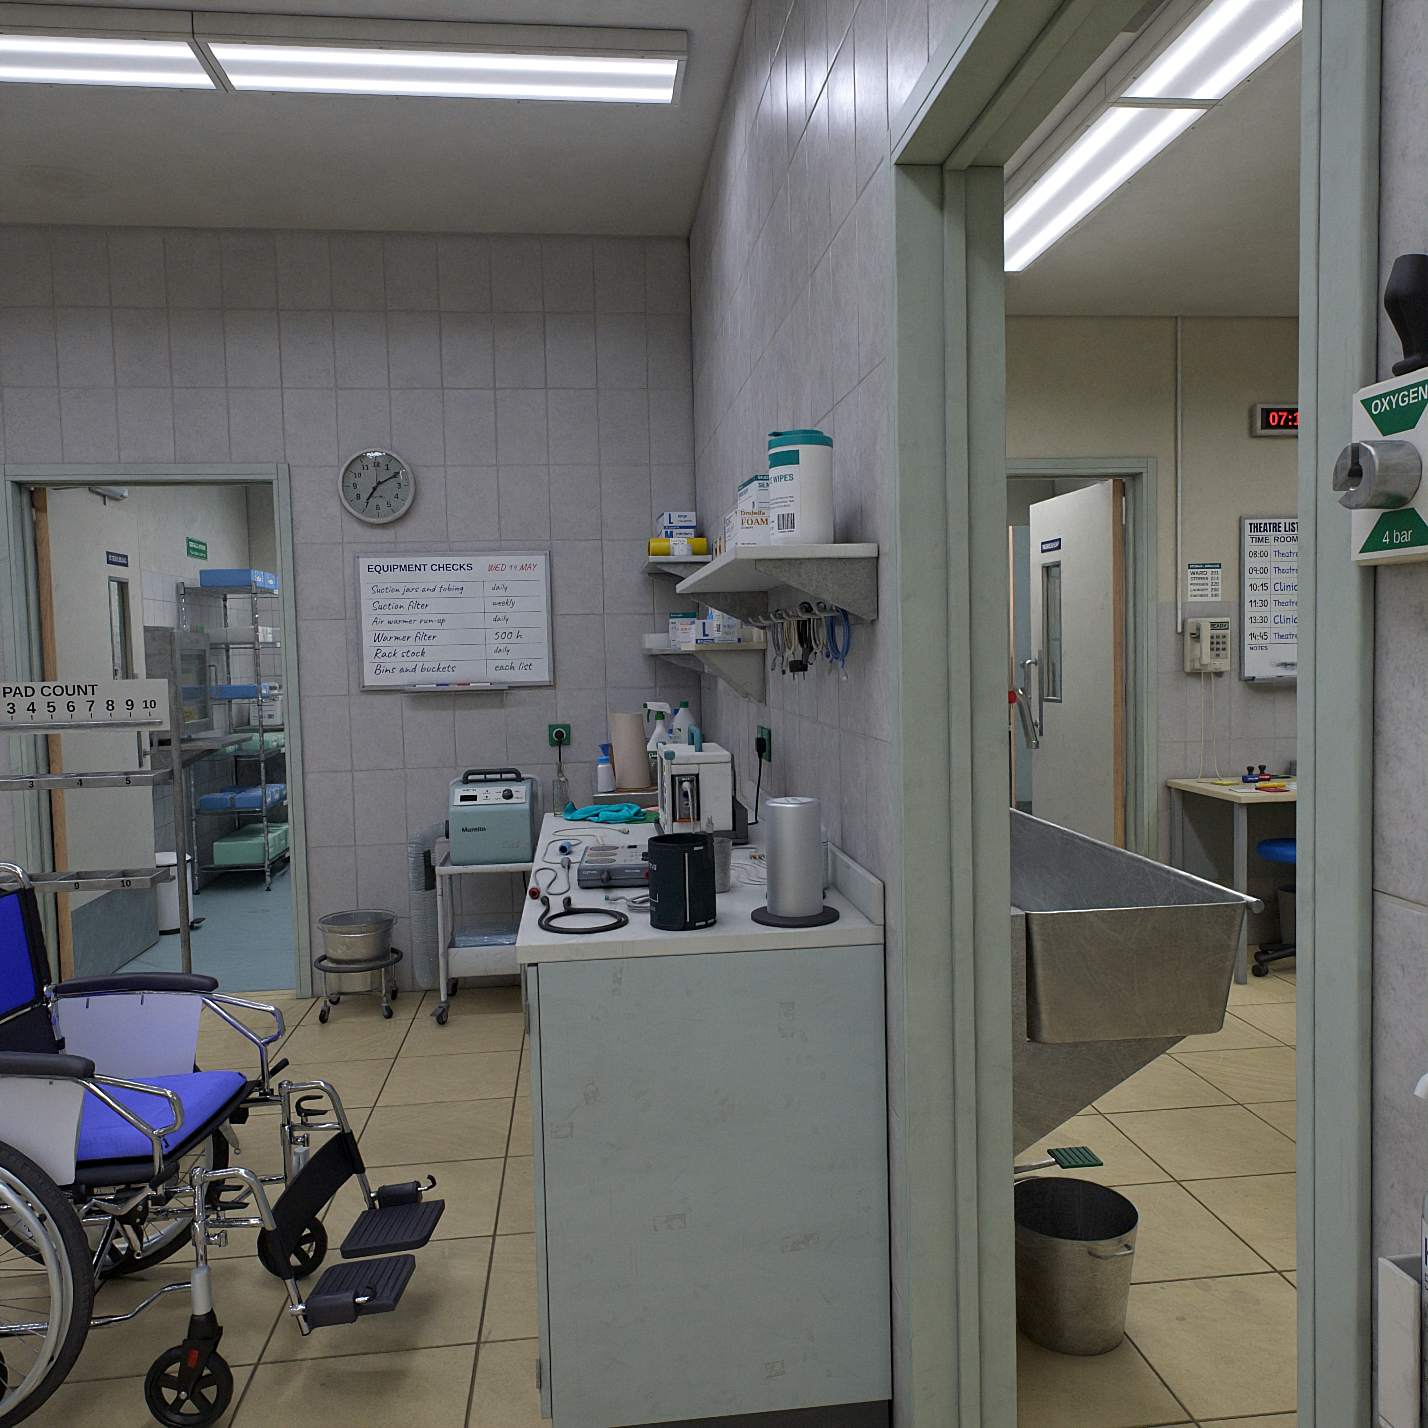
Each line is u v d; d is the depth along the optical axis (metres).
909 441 1.696
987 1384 1.788
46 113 3.488
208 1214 2.498
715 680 4.215
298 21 2.980
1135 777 5.045
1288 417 4.931
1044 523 5.815
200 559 7.055
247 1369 2.232
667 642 4.422
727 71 3.320
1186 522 4.949
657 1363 1.892
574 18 3.024
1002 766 1.739
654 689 4.727
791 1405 1.922
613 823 3.066
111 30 2.931
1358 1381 0.734
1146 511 4.913
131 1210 2.067
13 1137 2.055
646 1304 1.884
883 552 1.842
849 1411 1.934
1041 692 5.915
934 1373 1.777
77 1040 2.506
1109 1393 2.099
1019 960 1.958
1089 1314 2.189
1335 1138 0.745
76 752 4.764
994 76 1.422
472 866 4.235
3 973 2.352
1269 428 4.924
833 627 2.031
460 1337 2.315
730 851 2.180
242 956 5.294
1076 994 1.992
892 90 1.714
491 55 3.073
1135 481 4.968
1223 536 4.972
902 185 1.675
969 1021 1.741
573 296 4.607
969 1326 1.767
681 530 4.409
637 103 3.357
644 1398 1.892
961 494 1.697
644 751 3.802
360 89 3.242
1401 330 0.648
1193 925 1.995
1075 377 4.860
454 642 4.608
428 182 4.050
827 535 1.899
